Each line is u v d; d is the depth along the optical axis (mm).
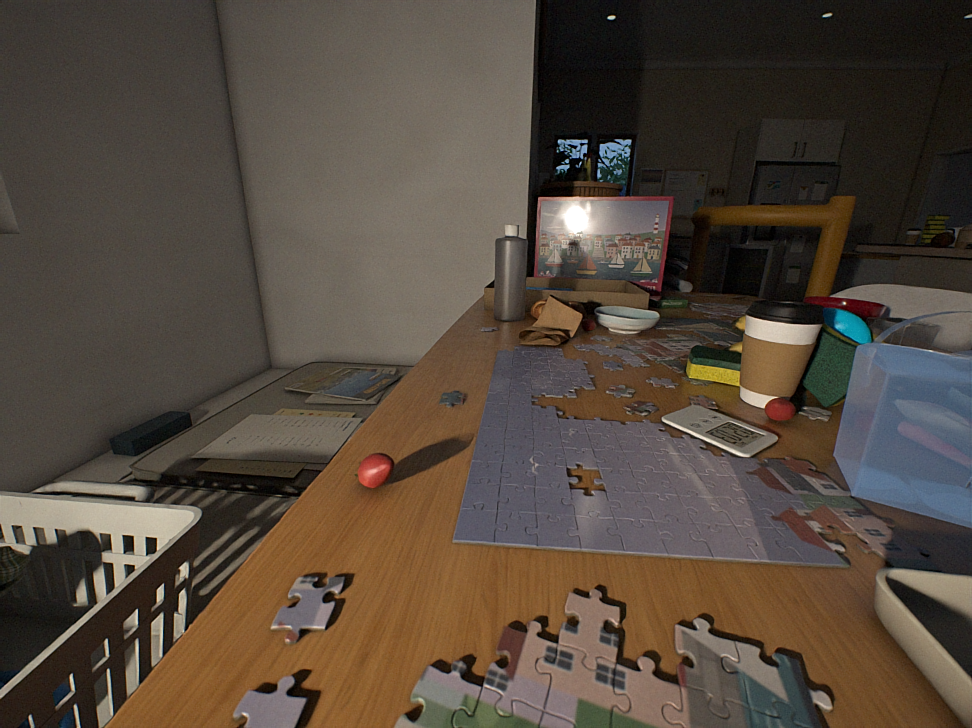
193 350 1161
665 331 728
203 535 617
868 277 3548
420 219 1298
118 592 331
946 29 4020
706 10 3885
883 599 171
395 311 1404
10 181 725
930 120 4921
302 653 161
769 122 4621
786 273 4986
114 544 445
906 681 153
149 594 367
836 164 4679
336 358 1484
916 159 5067
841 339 394
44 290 789
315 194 1307
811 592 193
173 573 394
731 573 204
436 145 1225
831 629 174
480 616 179
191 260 1137
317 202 1315
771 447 329
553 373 490
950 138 4671
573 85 5220
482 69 1149
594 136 5419
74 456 858
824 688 151
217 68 1187
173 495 715
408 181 1266
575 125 5363
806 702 144
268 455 836
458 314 1384
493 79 1154
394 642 166
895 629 165
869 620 179
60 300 818
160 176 1027
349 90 1201
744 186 4974
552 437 335
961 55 4504
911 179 5141
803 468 296
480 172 1236
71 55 809
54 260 804
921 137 4987
